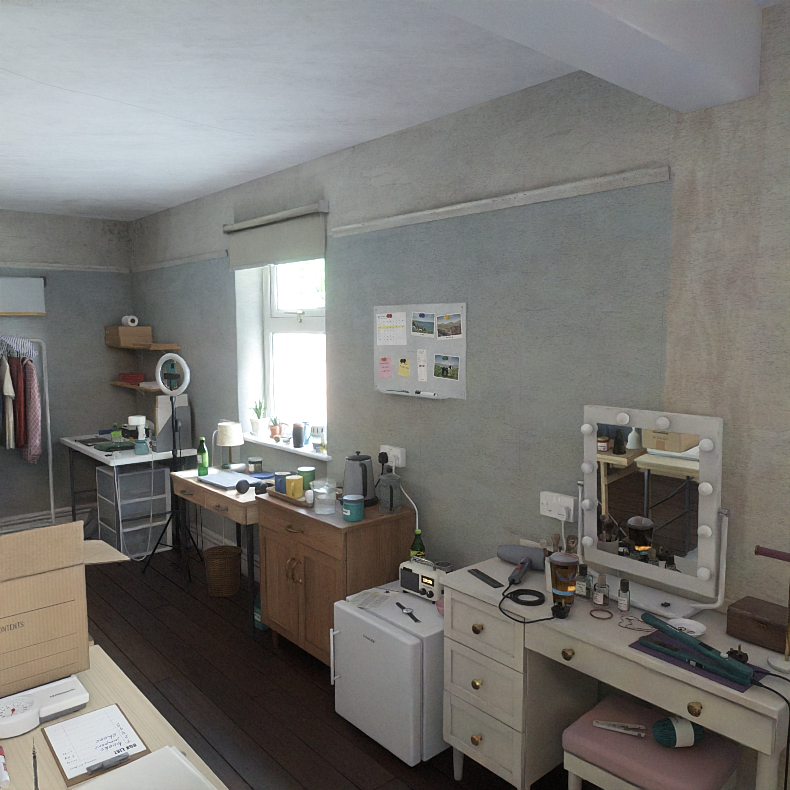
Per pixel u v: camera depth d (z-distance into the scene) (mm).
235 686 3004
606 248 2250
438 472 2940
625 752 1819
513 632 2091
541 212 2439
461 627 2264
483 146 2624
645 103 2113
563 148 2351
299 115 2768
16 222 4995
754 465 1937
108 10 1841
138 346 4981
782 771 1933
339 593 2817
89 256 5348
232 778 2390
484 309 2677
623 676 1796
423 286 2934
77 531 1553
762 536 1933
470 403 2768
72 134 3026
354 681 2609
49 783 1271
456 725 2315
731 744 1851
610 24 1423
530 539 2578
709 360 2015
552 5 1338
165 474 4789
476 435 2755
